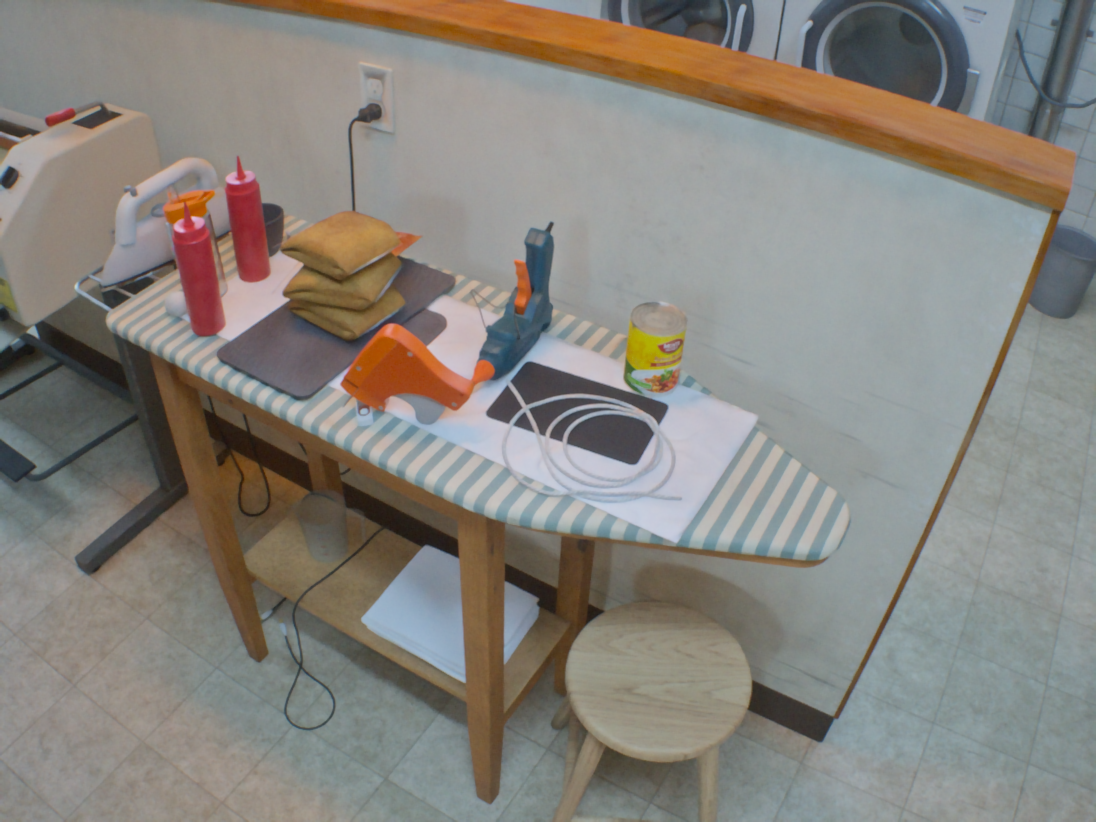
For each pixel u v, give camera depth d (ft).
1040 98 9.971
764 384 4.558
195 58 5.350
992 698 6.166
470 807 5.497
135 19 5.433
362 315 4.139
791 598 5.302
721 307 4.437
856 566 4.899
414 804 5.491
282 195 5.644
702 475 3.670
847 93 3.747
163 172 4.677
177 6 5.171
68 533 6.994
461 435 3.794
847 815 5.495
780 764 5.786
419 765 5.703
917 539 4.575
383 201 5.216
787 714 5.913
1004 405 8.754
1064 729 5.945
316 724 5.883
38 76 6.372
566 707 5.625
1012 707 6.103
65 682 5.945
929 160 3.446
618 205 4.413
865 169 3.655
